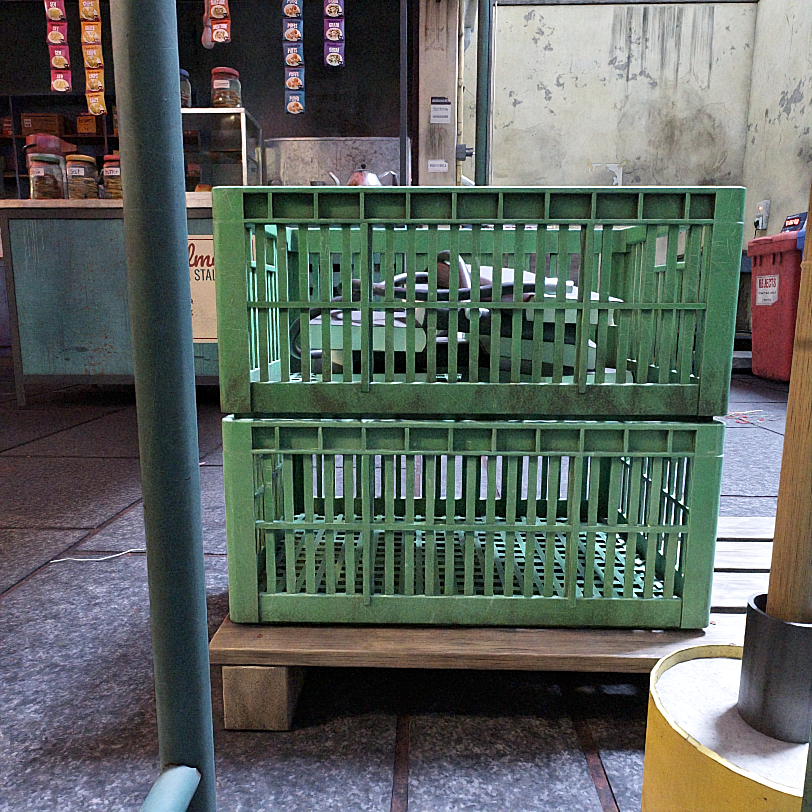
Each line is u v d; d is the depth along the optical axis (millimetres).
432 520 640
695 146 4876
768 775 397
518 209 592
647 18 4742
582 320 601
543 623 654
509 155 4936
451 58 3631
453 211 587
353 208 595
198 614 282
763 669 429
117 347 2592
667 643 637
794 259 3316
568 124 4884
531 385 614
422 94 3669
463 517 976
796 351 407
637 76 4810
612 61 4799
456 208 593
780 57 4379
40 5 4884
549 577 648
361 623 669
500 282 600
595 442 627
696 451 619
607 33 4769
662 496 766
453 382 617
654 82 4812
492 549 644
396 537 892
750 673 439
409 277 601
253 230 724
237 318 607
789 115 4263
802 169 4110
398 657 621
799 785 389
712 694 478
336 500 985
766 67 4559
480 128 2394
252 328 723
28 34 4921
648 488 811
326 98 4918
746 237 4823
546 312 635
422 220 589
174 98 249
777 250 3387
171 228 252
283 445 633
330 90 4907
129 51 238
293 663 626
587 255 591
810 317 396
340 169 2684
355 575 765
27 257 2545
